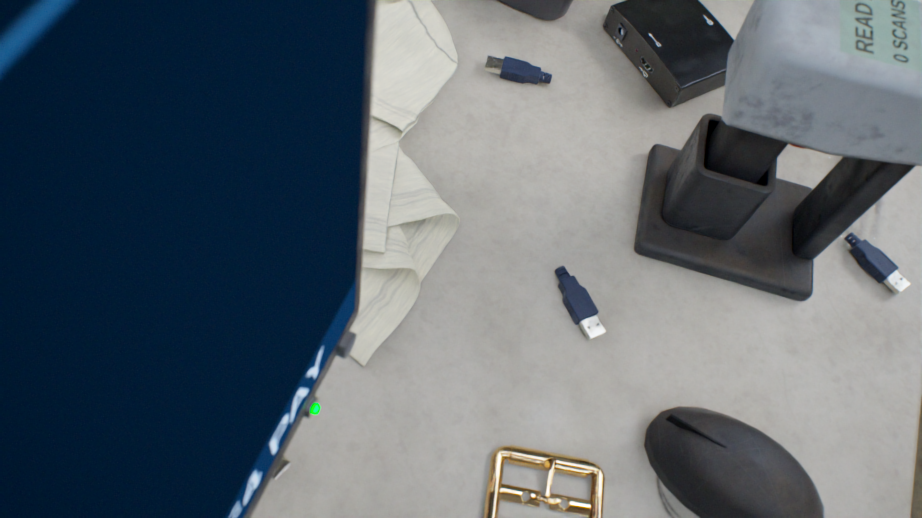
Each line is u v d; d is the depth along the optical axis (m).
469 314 0.487
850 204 0.467
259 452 0.267
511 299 0.496
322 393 0.451
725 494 0.424
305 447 0.434
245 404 0.224
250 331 0.200
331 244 0.245
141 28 0.101
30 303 0.102
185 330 0.157
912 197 0.582
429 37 0.569
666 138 0.578
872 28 0.383
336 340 0.319
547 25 0.618
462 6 0.616
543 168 0.550
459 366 0.470
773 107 0.402
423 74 0.567
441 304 0.488
